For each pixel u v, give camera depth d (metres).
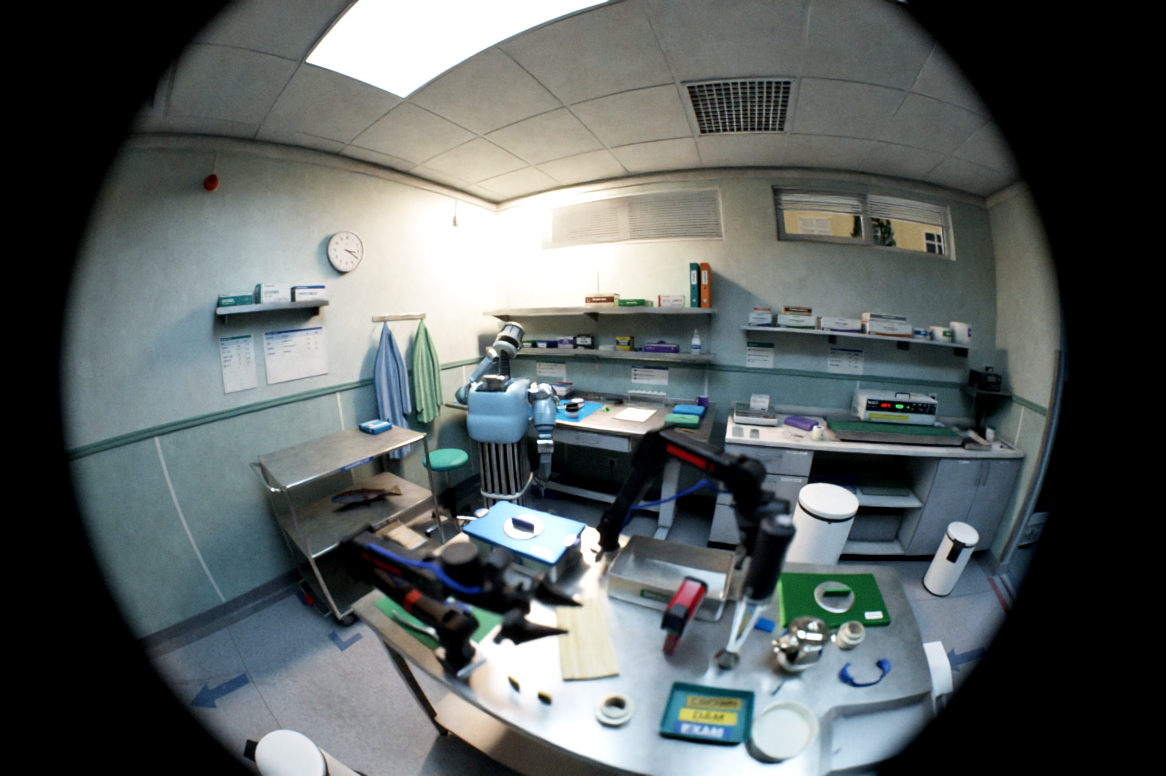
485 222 3.009
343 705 0.805
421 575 0.477
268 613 1.173
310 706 0.727
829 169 1.696
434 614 0.520
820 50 0.668
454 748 0.739
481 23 0.779
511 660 0.552
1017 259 0.751
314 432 1.744
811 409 2.086
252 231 1.250
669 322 2.536
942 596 0.879
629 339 2.531
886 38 0.403
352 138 1.461
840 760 0.165
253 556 1.275
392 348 2.194
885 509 1.683
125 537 0.546
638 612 0.688
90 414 0.460
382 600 0.680
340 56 0.757
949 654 0.499
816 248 1.895
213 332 1.139
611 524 0.895
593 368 2.904
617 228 2.614
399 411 2.276
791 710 0.324
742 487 0.566
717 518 1.946
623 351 2.479
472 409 1.703
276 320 1.481
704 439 1.782
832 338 1.873
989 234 1.017
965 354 1.263
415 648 0.552
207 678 0.537
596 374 2.900
